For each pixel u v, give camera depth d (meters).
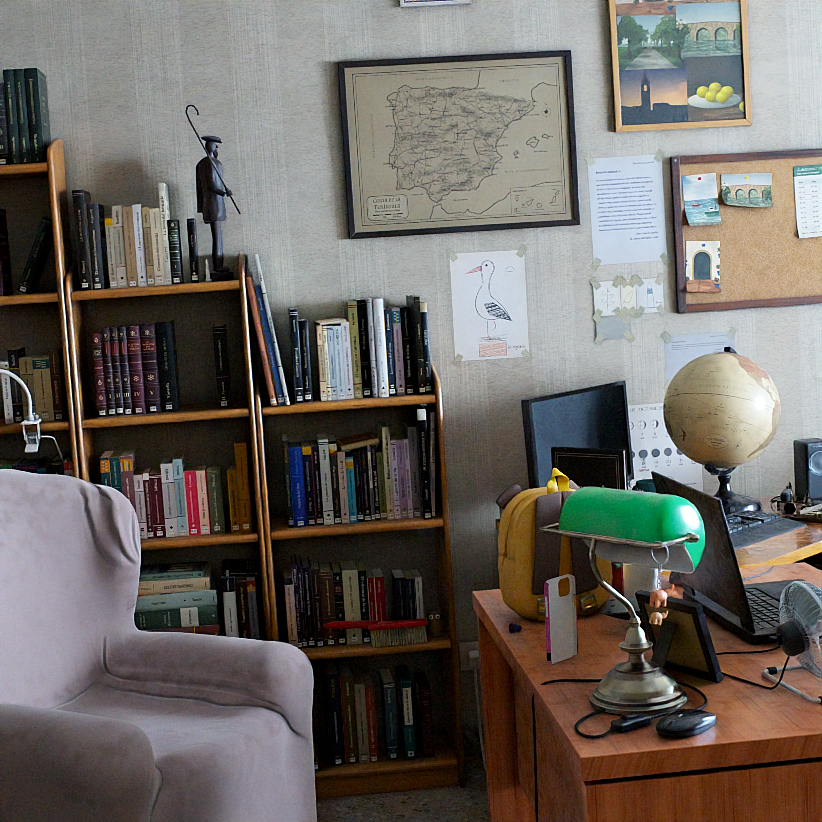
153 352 4.023
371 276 4.271
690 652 2.466
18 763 2.990
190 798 3.106
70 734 2.964
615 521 2.281
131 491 4.052
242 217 4.220
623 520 2.269
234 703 3.457
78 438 3.973
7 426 3.958
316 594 4.127
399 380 4.092
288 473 4.087
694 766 2.145
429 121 4.233
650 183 4.322
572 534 2.324
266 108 4.199
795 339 4.407
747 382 3.980
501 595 3.159
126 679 3.618
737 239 4.352
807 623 2.319
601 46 4.273
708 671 2.446
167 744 3.266
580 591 2.919
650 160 4.316
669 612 2.468
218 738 3.278
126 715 3.499
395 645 4.115
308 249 4.246
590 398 4.066
